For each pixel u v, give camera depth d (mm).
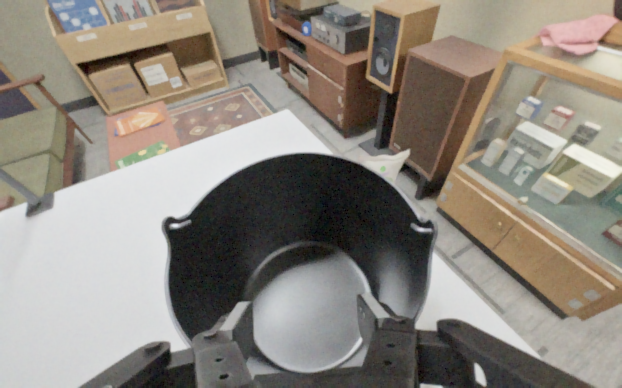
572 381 65
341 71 1779
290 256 580
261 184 479
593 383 1071
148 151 1548
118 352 480
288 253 585
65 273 591
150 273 579
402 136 1613
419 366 96
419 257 353
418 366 97
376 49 1567
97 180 787
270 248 573
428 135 1432
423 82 1321
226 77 3081
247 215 494
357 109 1999
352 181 462
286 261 573
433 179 1574
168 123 1742
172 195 728
